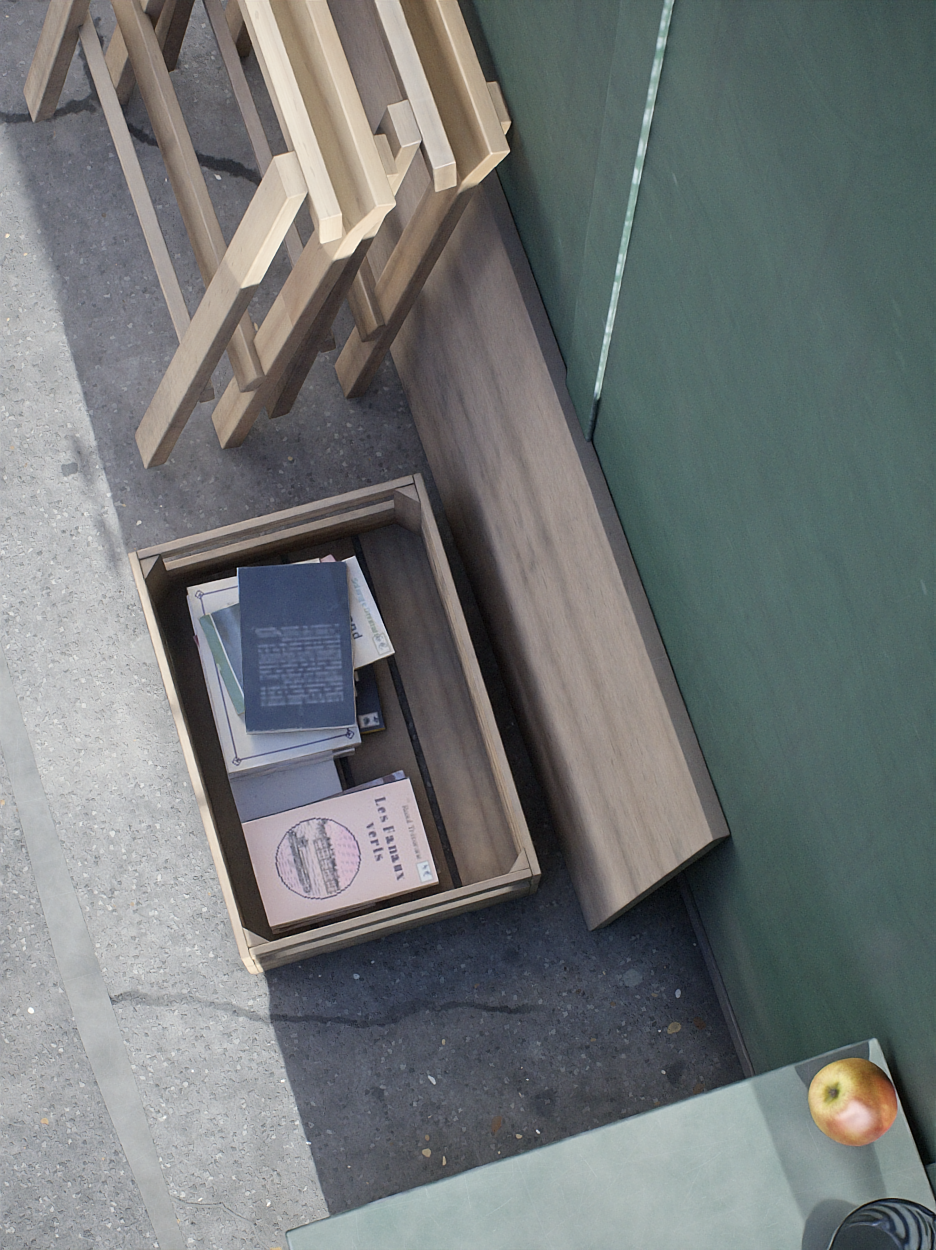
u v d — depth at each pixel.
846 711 2.062
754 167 1.806
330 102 2.700
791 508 2.025
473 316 3.044
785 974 2.733
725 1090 2.302
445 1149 3.214
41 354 3.380
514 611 3.191
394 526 3.336
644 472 2.604
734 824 2.746
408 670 3.305
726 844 2.838
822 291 1.735
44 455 3.358
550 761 3.217
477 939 3.257
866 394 1.710
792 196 1.733
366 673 3.288
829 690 2.098
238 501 3.349
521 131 2.673
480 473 3.172
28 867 3.269
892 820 2.026
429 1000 3.244
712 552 2.392
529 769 3.293
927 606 1.729
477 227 2.951
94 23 3.456
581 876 3.224
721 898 2.994
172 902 3.263
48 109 3.380
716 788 2.785
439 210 2.897
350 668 3.203
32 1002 3.241
